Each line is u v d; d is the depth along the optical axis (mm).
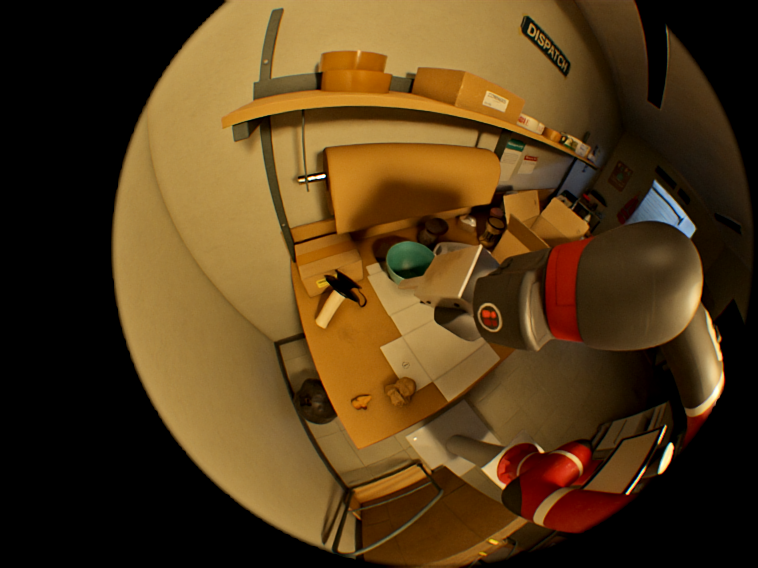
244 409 320
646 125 1280
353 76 262
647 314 61
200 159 240
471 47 462
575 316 103
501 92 390
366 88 293
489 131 839
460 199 620
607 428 815
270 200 509
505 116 463
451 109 346
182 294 249
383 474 641
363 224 472
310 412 663
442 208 601
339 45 296
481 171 596
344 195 390
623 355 1608
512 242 795
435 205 575
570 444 240
